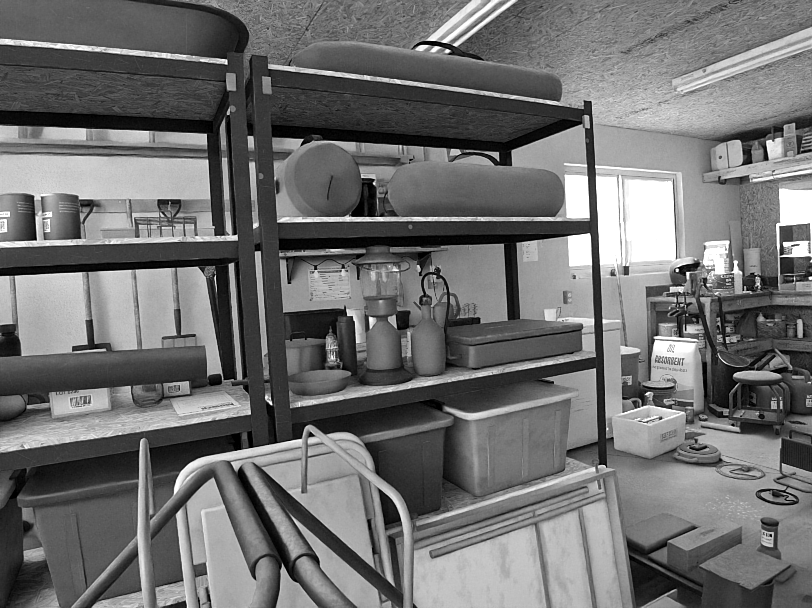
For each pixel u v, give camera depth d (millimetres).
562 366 1619
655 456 3269
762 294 4453
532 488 1541
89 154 2687
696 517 2445
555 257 4177
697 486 2788
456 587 1381
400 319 3391
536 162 4075
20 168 2562
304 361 1478
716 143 5145
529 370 1560
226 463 731
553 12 2379
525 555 1490
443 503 1550
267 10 2217
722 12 2412
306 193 1304
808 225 4757
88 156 2703
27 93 1214
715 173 4915
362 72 1361
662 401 3978
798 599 1613
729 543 1930
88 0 1029
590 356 1674
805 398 3856
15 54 971
